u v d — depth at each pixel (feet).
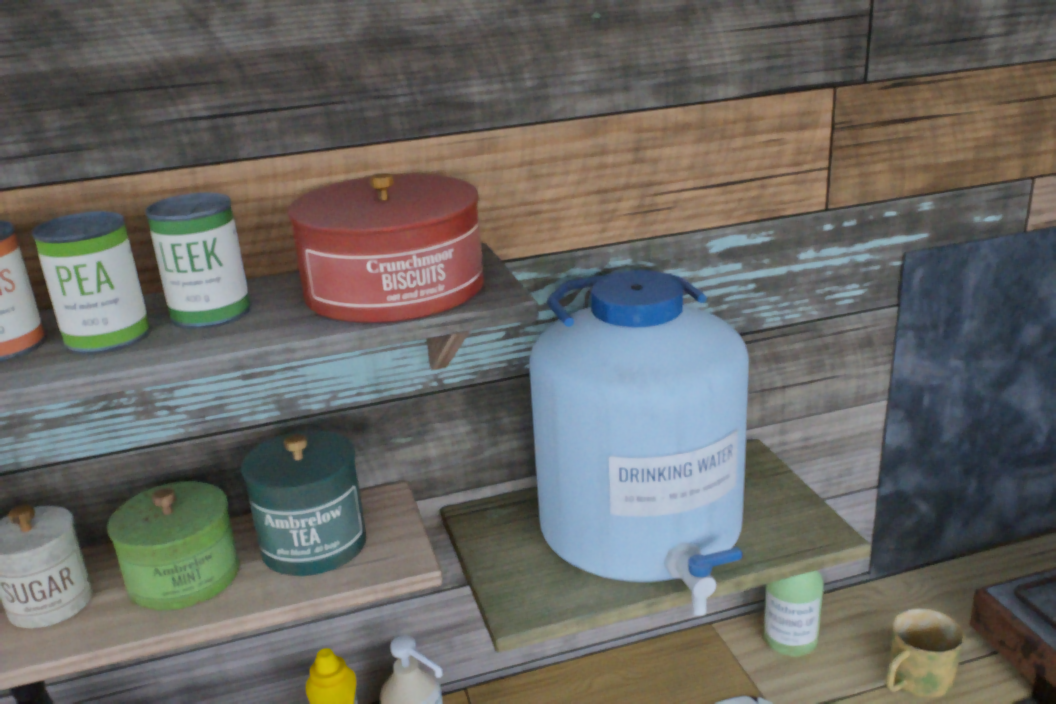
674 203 3.810
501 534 3.837
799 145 3.873
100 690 3.902
